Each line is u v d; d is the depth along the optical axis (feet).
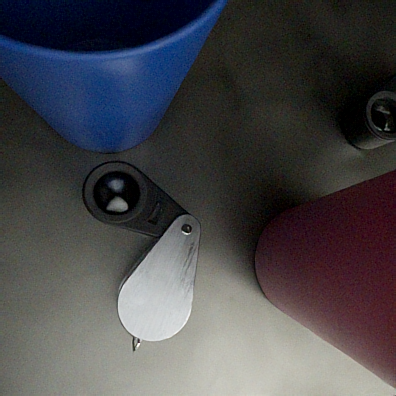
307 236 0.375
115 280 0.506
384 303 0.237
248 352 0.533
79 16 0.470
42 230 0.493
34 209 0.494
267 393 0.532
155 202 0.471
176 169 0.541
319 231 0.352
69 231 0.500
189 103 0.557
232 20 0.589
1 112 0.499
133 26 0.486
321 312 0.338
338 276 0.297
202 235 0.538
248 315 0.539
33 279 0.484
